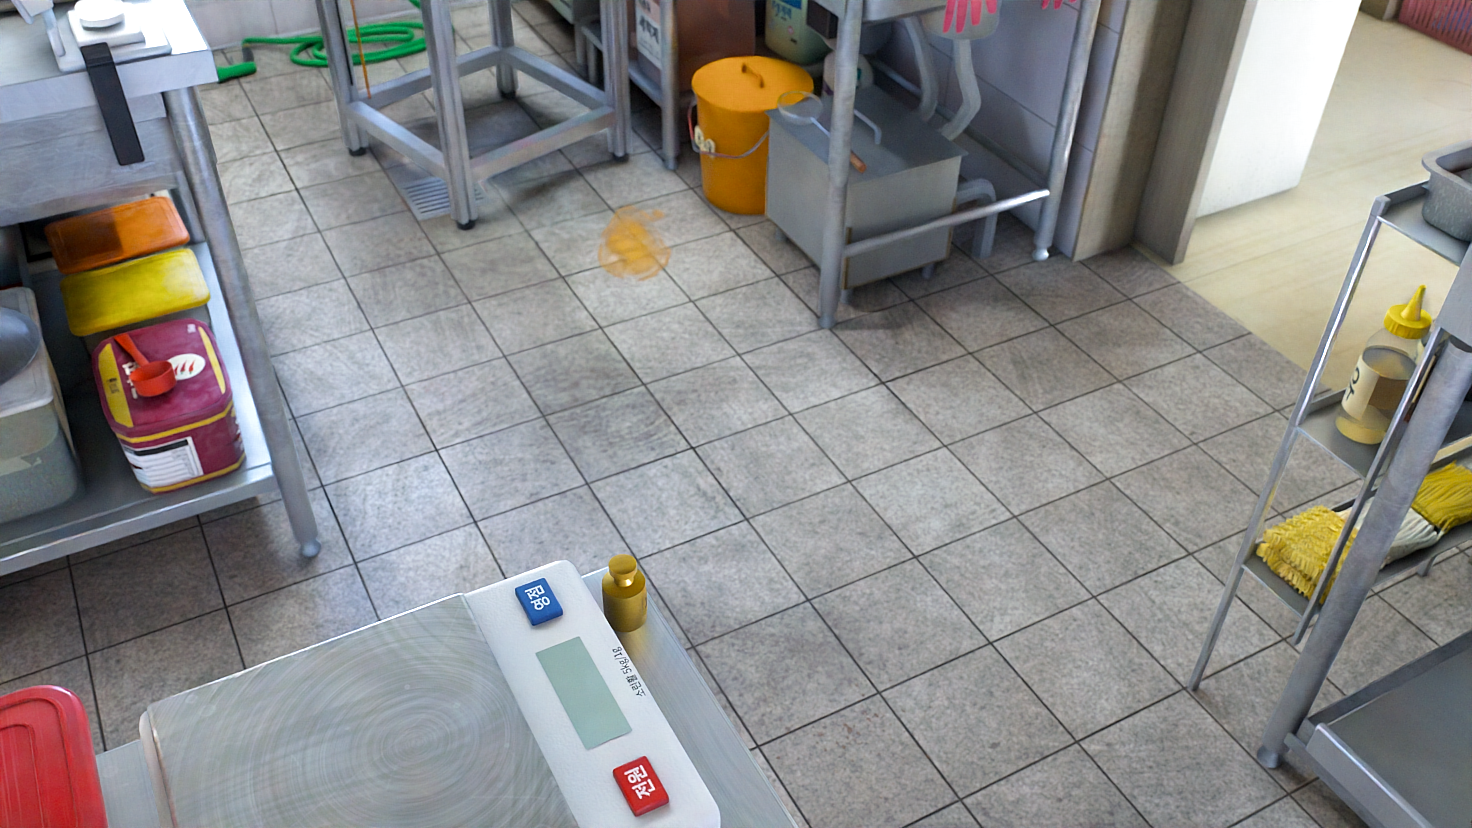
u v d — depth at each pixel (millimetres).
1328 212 2895
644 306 2584
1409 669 1746
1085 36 2403
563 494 2166
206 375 1897
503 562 2045
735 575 2031
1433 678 1716
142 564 2032
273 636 1925
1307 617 1616
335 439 2265
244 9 3435
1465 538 1734
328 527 2100
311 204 2865
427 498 2154
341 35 2708
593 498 2160
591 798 539
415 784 531
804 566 2047
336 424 2296
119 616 1950
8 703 533
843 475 2211
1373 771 1589
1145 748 1792
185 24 1554
